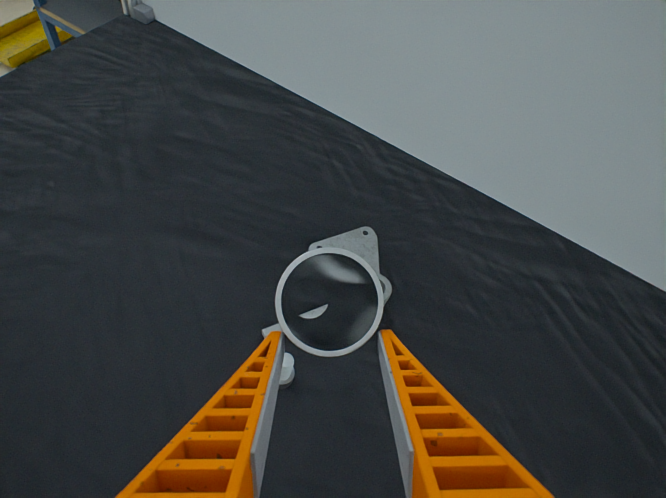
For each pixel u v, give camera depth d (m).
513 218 0.793
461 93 0.702
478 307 0.675
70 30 1.469
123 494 0.088
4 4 2.169
